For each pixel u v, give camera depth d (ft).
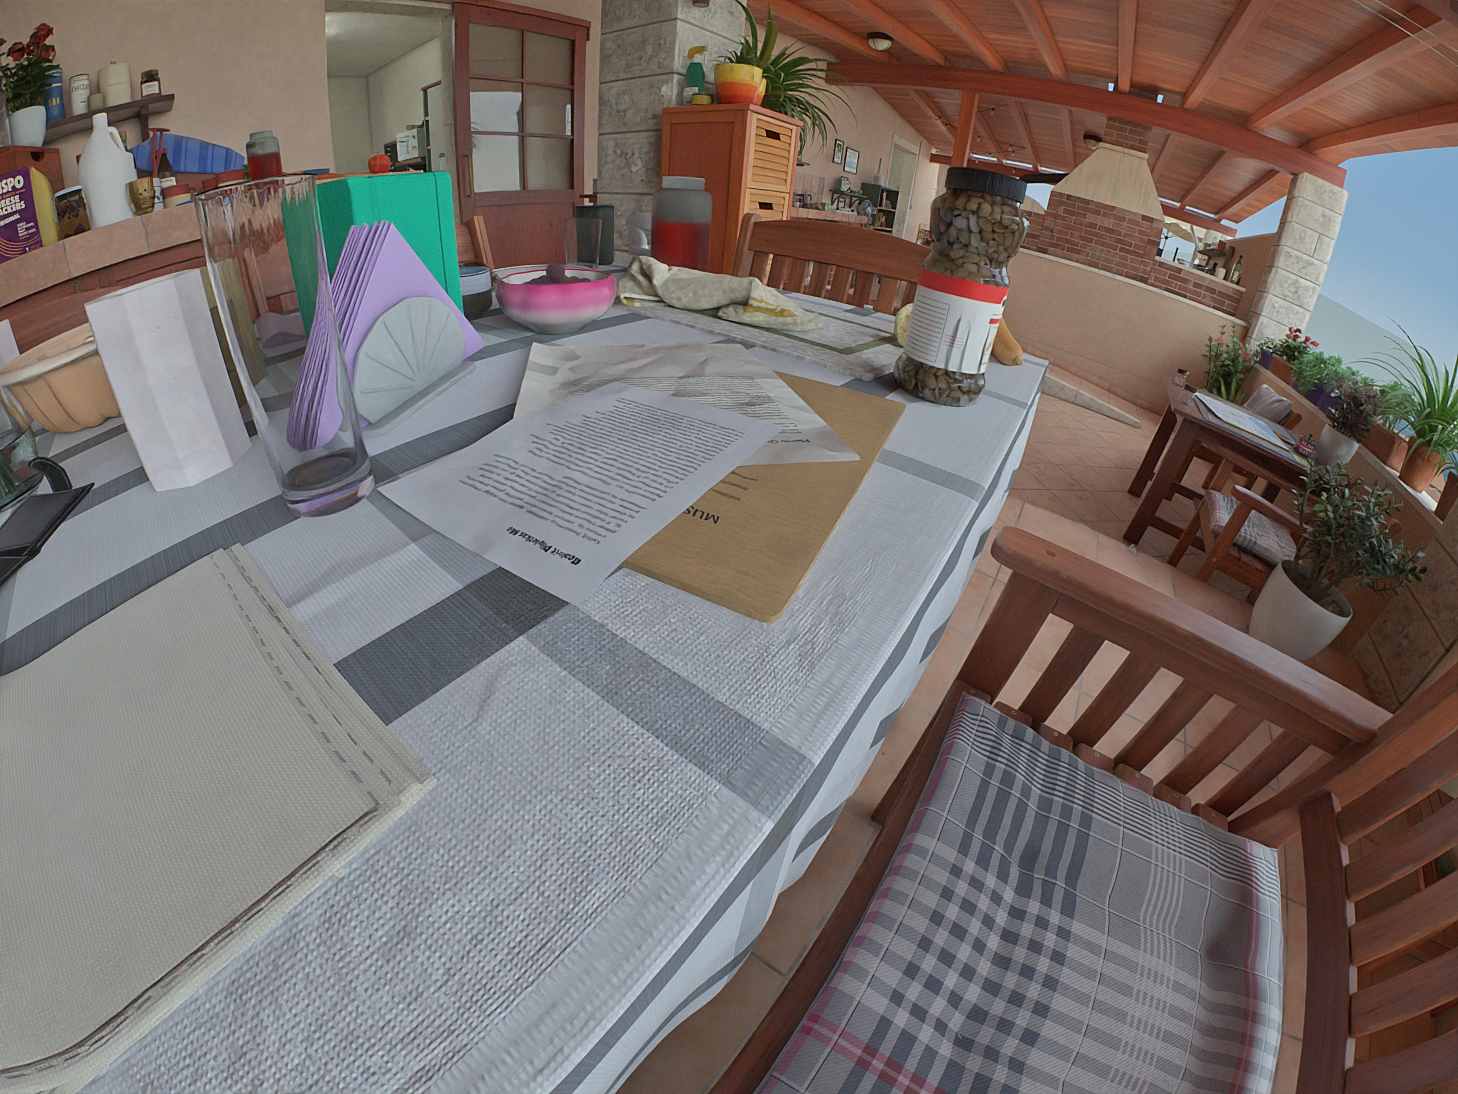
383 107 14.215
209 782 0.398
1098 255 13.919
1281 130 8.282
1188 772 1.615
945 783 1.580
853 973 1.116
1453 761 0.667
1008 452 1.374
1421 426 3.955
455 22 6.712
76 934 0.231
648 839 0.436
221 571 0.651
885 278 3.312
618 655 0.616
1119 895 1.212
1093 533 5.909
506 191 9.388
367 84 14.144
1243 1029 0.777
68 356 0.856
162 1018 0.219
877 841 1.547
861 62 14.719
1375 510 3.007
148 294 0.648
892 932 1.190
